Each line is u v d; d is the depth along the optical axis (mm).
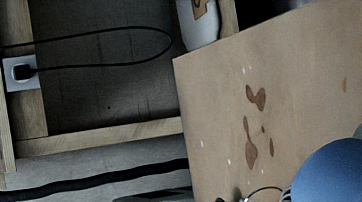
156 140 2896
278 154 760
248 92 805
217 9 2488
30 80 2222
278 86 739
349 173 128
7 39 2244
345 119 635
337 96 641
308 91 686
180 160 2734
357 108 615
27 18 2261
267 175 790
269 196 793
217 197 931
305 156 708
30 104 2249
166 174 2897
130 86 2884
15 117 2236
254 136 806
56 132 2809
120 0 2894
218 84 878
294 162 730
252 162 821
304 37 679
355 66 610
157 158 2893
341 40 623
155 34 2919
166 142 2905
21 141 2236
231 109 853
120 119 2868
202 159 960
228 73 847
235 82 833
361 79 604
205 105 925
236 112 841
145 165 2688
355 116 620
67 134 2269
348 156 131
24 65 2196
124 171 2652
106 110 2857
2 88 2198
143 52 2904
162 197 2352
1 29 2241
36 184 2781
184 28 2719
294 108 715
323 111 666
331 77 646
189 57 952
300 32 684
